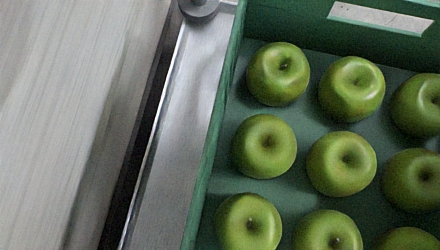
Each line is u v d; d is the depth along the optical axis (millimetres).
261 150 495
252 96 570
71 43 361
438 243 472
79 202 475
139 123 635
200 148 574
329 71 524
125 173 617
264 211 474
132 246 544
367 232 530
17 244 349
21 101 303
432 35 487
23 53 291
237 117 563
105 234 597
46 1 305
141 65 597
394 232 486
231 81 552
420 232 477
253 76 521
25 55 294
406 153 500
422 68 565
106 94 480
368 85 510
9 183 313
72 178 436
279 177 545
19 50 286
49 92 342
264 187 542
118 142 573
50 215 403
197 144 575
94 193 521
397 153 516
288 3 488
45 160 364
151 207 555
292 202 538
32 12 291
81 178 463
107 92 482
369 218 534
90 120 449
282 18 522
